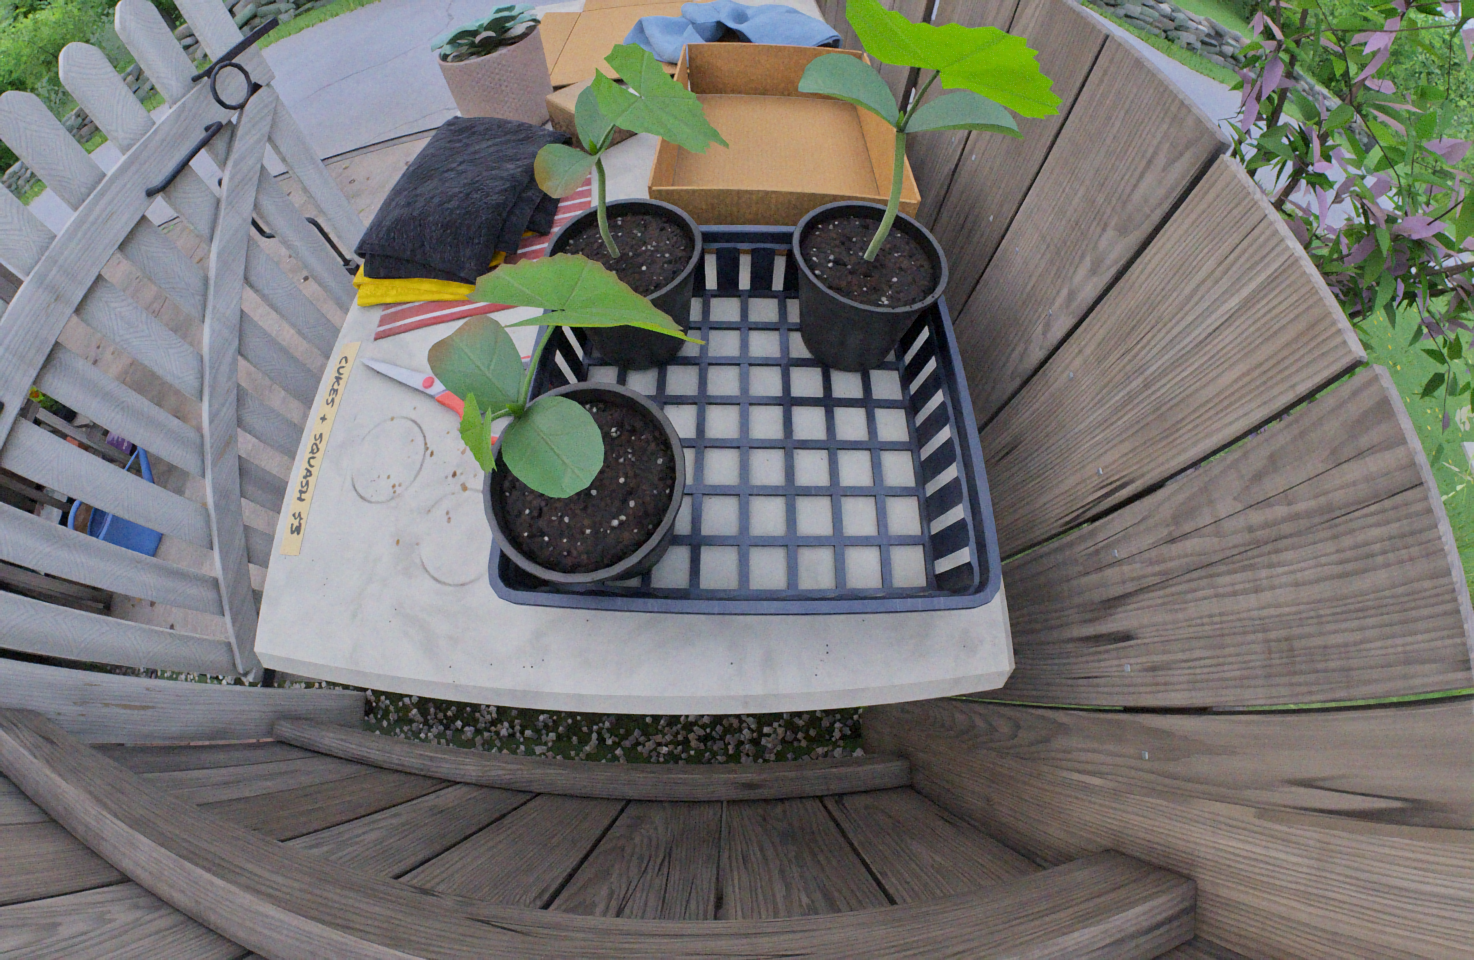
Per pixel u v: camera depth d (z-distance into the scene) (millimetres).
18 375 235
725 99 512
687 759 891
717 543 303
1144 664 246
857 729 933
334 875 208
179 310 1415
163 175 370
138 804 181
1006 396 430
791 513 311
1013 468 422
